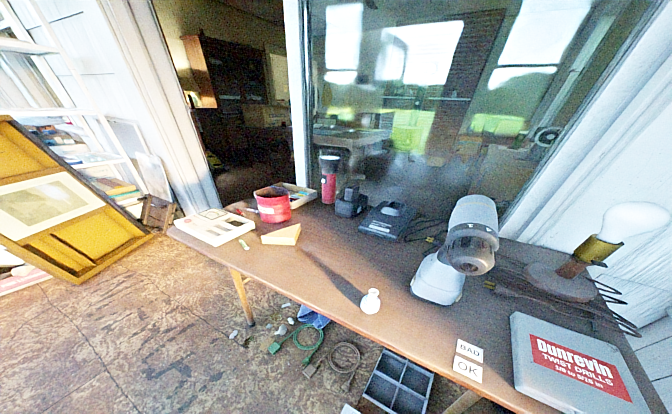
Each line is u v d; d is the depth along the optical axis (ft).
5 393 2.415
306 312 3.262
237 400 2.435
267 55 13.323
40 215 3.595
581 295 1.296
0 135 3.645
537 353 0.965
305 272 1.454
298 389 2.548
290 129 7.548
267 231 1.887
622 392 0.842
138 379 2.579
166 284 3.887
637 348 1.956
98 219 4.572
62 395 2.418
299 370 2.728
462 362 0.974
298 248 1.686
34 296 3.561
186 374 2.644
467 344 1.049
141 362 2.744
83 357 2.771
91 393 2.443
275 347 2.886
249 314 2.949
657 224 1.007
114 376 2.598
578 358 0.951
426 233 1.953
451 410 1.902
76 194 4.082
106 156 5.127
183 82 9.695
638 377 0.949
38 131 6.353
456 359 0.985
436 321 1.159
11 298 3.511
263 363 2.785
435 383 2.654
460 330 1.118
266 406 2.396
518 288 1.387
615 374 0.899
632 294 1.922
